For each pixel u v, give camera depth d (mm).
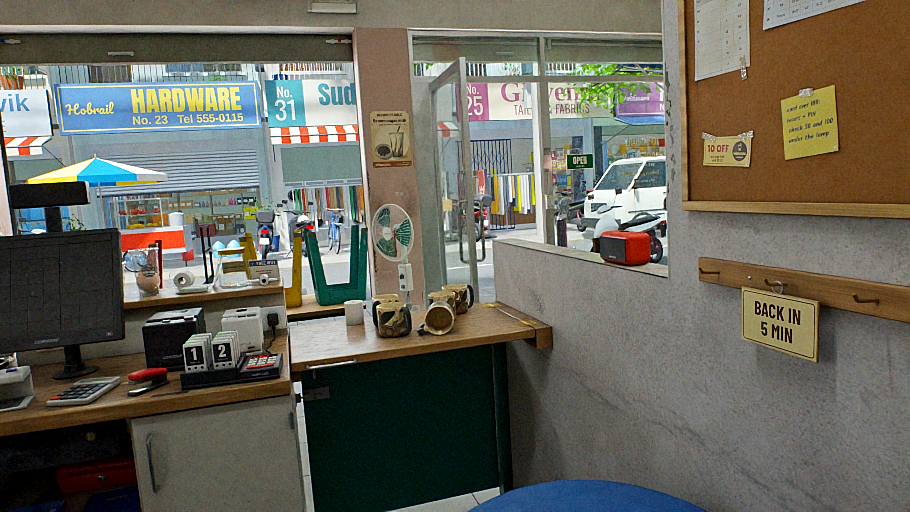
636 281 1421
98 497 1601
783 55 932
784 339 955
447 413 2345
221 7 3948
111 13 3757
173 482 1466
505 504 1153
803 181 919
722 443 1175
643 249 1477
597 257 1688
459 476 2388
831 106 857
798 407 984
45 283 1552
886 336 822
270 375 1530
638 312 1425
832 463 927
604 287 1570
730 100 1052
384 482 2295
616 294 1514
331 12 4136
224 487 1505
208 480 1491
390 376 2261
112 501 1576
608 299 1555
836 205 860
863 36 799
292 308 3405
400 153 4404
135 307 1846
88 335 1552
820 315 926
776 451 1039
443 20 4406
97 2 3727
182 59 4097
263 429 1520
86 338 1549
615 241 1516
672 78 1220
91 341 1551
